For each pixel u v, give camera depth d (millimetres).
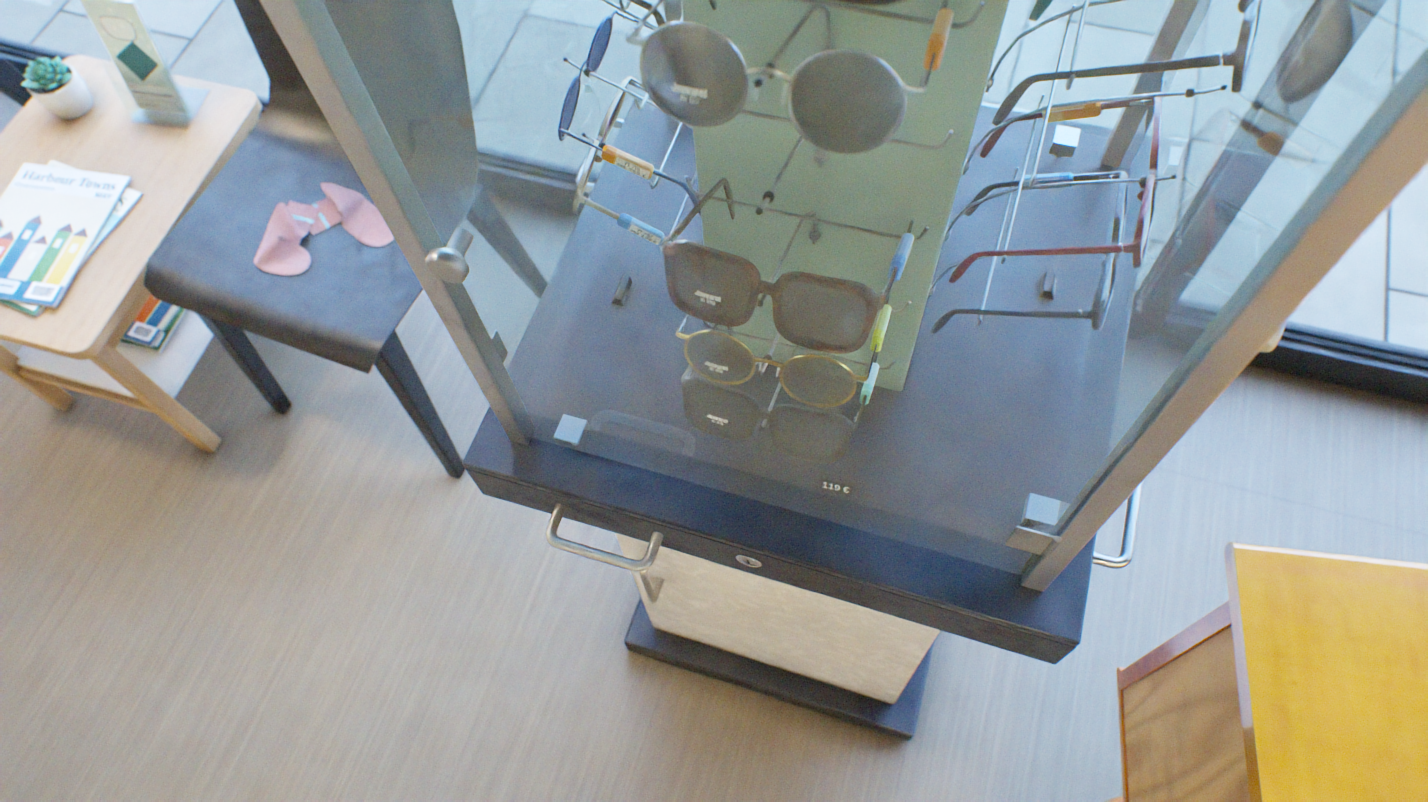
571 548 894
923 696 1610
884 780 1554
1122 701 1181
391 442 1888
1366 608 882
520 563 1757
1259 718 844
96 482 1885
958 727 1584
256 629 1730
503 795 1576
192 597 1764
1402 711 841
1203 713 952
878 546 841
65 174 1678
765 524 856
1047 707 1591
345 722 1645
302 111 1648
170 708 1673
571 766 1590
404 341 1996
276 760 1623
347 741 1630
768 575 904
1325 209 375
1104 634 1640
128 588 1779
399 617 1724
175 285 1526
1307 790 816
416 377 1586
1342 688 852
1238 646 885
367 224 1565
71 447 1924
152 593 1772
